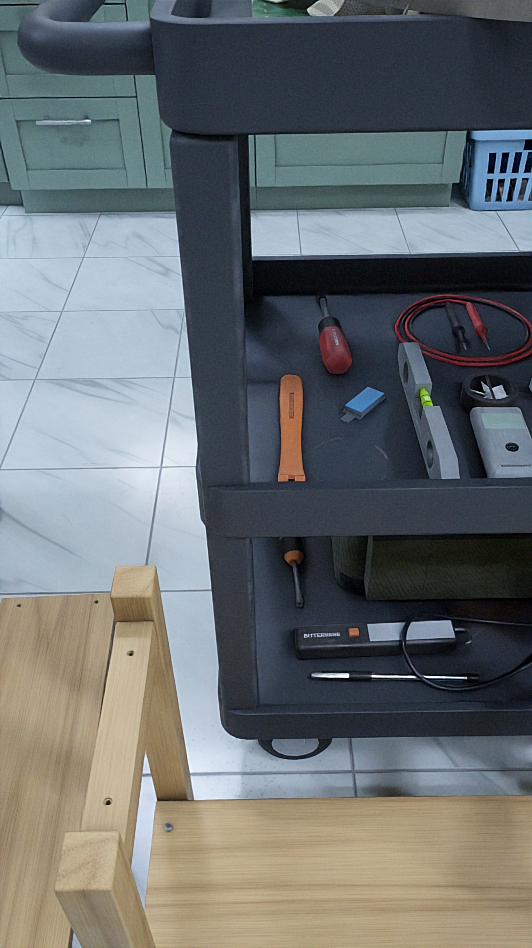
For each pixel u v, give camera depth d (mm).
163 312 1878
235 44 406
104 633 1116
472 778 960
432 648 931
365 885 746
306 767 974
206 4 655
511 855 766
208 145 446
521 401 778
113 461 1443
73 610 1149
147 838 909
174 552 1262
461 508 633
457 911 728
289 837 781
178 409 1568
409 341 865
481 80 419
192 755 988
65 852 450
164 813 802
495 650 946
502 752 986
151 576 612
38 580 1219
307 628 942
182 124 436
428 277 958
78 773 953
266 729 856
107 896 440
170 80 424
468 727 858
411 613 991
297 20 400
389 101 425
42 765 961
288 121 432
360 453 718
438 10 407
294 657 941
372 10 472
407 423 753
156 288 1975
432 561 922
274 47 407
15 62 2022
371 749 991
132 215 2341
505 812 799
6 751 976
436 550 909
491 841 776
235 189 465
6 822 908
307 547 1083
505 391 776
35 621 1134
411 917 724
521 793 945
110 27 439
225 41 405
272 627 976
